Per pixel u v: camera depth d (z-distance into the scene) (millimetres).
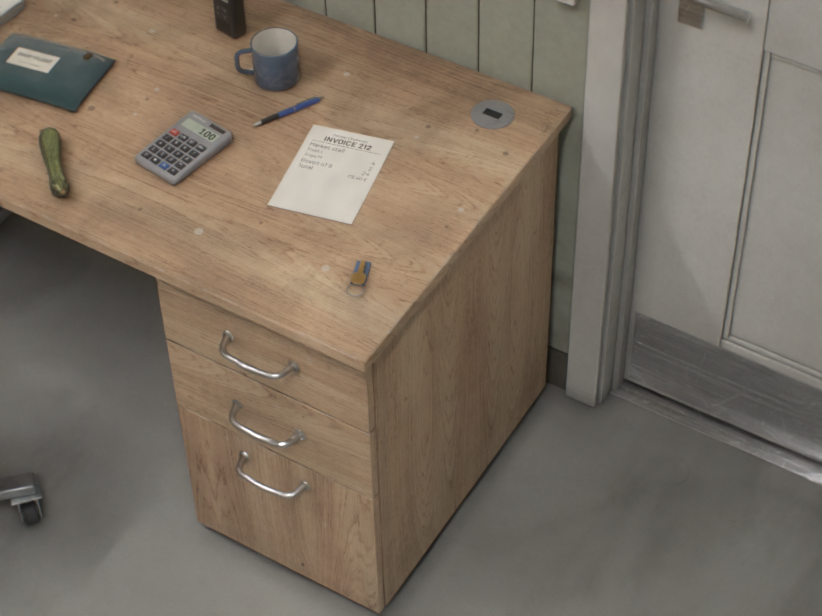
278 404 2998
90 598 3345
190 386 3115
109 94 3193
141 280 3904
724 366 3484
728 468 3522
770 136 3066
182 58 3256
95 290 3886
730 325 3418
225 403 3088
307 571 3316
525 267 3266
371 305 2830
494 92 3171
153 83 3210
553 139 3117
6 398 3683
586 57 3059
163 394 3683
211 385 3075
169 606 3331
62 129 3132
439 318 2984
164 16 3342
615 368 3617
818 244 3165
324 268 2887
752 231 3234
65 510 3486
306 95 3176
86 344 3780
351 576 3239
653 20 2998
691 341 3490
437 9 3177
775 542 3398
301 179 3028
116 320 3825
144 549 3420
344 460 2999
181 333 3020
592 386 3593
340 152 3071
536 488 3501
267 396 3001
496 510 3468
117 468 3555
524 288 3304
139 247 2929
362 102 3160
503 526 3441
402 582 3317
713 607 3303
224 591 3352
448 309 3005
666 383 3610
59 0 3387
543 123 3113
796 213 3147
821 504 3456
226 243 2930
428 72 3212
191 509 3483
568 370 3601
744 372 3464
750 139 3082
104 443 3598
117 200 3005
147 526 3457
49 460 3571
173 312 2992
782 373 3410
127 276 3913
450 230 2939
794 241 3192
